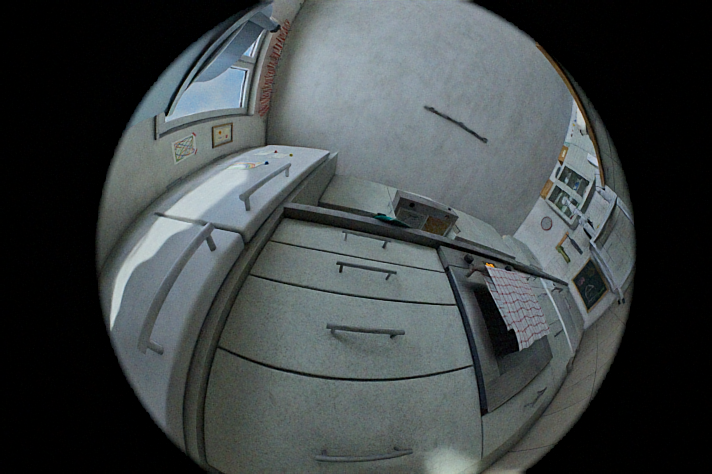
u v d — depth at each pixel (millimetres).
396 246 549
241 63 423
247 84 710
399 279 443
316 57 829
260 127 1278
